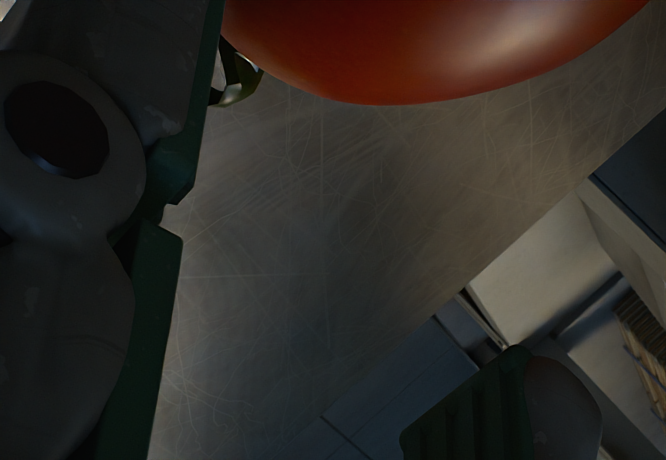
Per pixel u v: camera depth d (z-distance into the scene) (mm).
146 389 103
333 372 364
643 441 1336
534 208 371
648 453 1331
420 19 179
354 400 2550
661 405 1642
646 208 448
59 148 109
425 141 319
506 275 1256
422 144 319
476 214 355
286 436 371
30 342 101
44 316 103
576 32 185
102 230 108
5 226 106
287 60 192
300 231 313
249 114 276
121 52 120
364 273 341
